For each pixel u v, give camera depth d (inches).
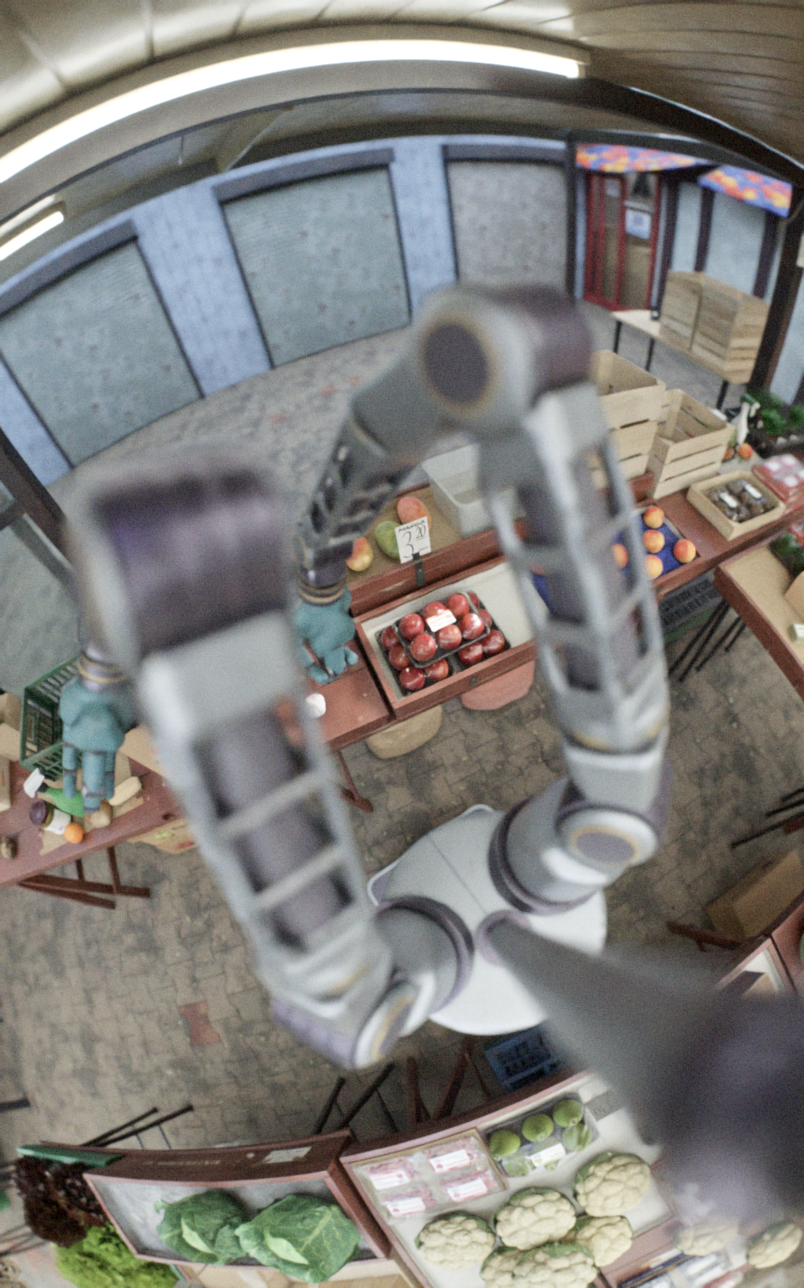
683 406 54.55
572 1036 4.39
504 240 150.63
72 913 70.46
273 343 162.59
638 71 11.32
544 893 21.79
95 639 8.05
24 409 131.23
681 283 69.12
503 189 127.12
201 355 154.33
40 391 129.09
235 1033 57.96
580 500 11.73
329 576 27.97
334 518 20.81
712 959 35.19
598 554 12.45
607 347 150.78
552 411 9.85
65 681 50.85
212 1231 15.48
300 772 51.10
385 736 69.78
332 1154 25.25
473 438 122.59
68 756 26.18
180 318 137.12
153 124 13.83
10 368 113.76
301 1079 53.27
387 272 151.97
